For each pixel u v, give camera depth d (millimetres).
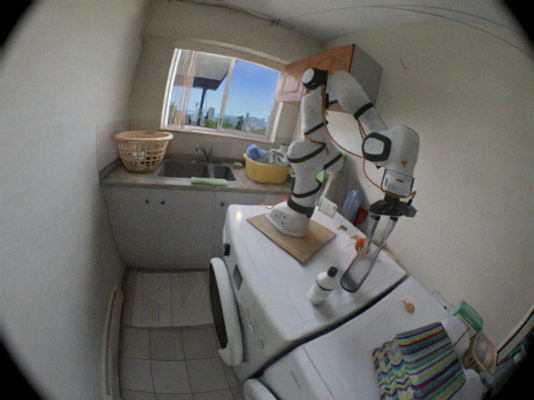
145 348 689
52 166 338
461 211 475
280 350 361
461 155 470
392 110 827
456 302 394
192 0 755
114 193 918
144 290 1111
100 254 785
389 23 631
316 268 590
